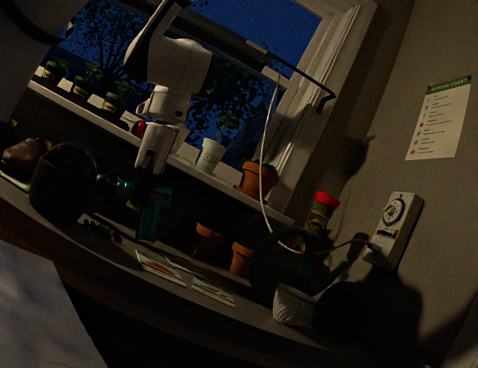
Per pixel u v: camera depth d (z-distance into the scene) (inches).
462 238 26.11
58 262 19.46
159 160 28.41
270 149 50.93
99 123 35.25
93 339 38.32
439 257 27.78
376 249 33.52
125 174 42.84
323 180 49.56
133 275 19.80
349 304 27.66
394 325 28.69
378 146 46.63
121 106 37.88
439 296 25.53
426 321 25.41
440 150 33.81
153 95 28.73
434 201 31.74
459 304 23.01
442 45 40.49
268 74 50.70
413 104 42.52
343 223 46.06
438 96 37.63
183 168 37.80
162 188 30.11
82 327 11.09
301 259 31.38
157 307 20.21
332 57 48.85
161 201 29.79
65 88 43.35
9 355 6.66
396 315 29.17
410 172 37.54
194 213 44.43
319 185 49.43
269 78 50.97
